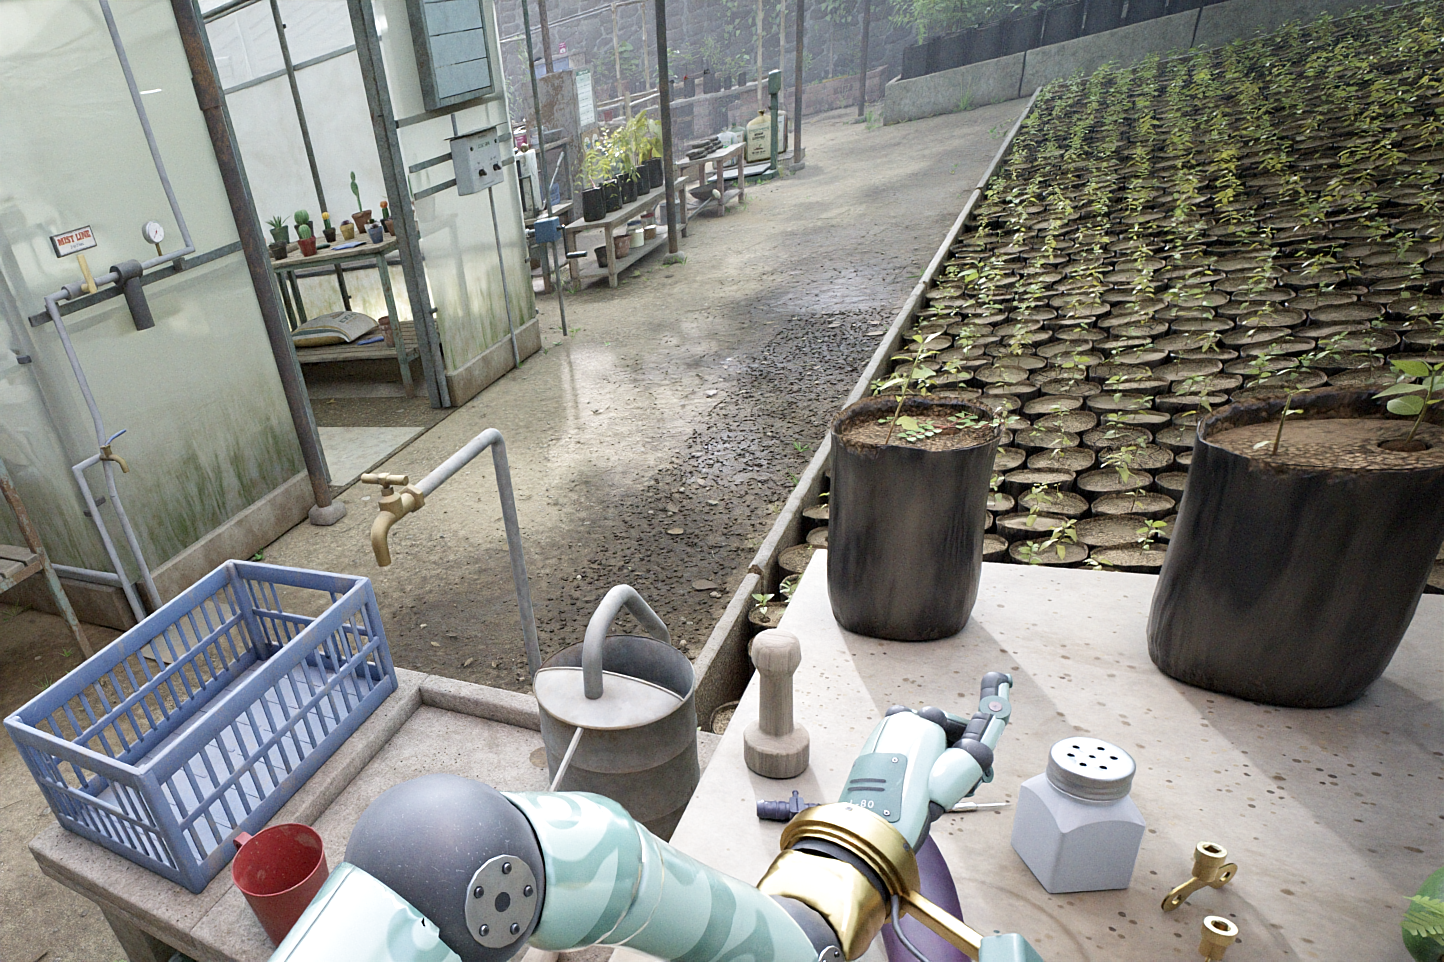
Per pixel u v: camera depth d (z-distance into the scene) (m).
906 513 0.733
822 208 6.327
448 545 2.938
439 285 3.993
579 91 7.486
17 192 2.366
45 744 1.198
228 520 3.146
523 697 1.372
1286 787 0.586
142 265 2.622
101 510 2.718
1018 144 5.518
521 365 4.615
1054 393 2.427
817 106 11.758
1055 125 5.775
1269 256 2.894
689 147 11.612
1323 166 3.494
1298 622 0.604
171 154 2.741
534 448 3.524
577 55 13.434
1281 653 0.618
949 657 0.767
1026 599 0.811
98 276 2.593
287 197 5.309
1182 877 0.547
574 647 1.100
